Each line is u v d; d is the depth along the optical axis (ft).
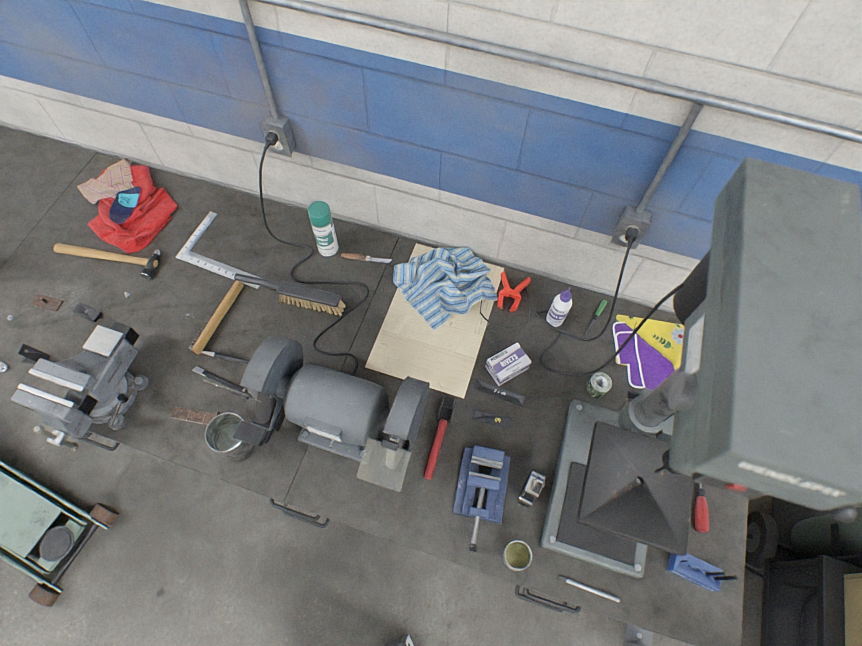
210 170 5.994
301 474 4.613
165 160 6.105
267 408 4.375
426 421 4.862
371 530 4.417
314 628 6.382
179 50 4.575
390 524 4.443
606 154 4.117
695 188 4.123
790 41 3.025
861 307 2.293
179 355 5.099
